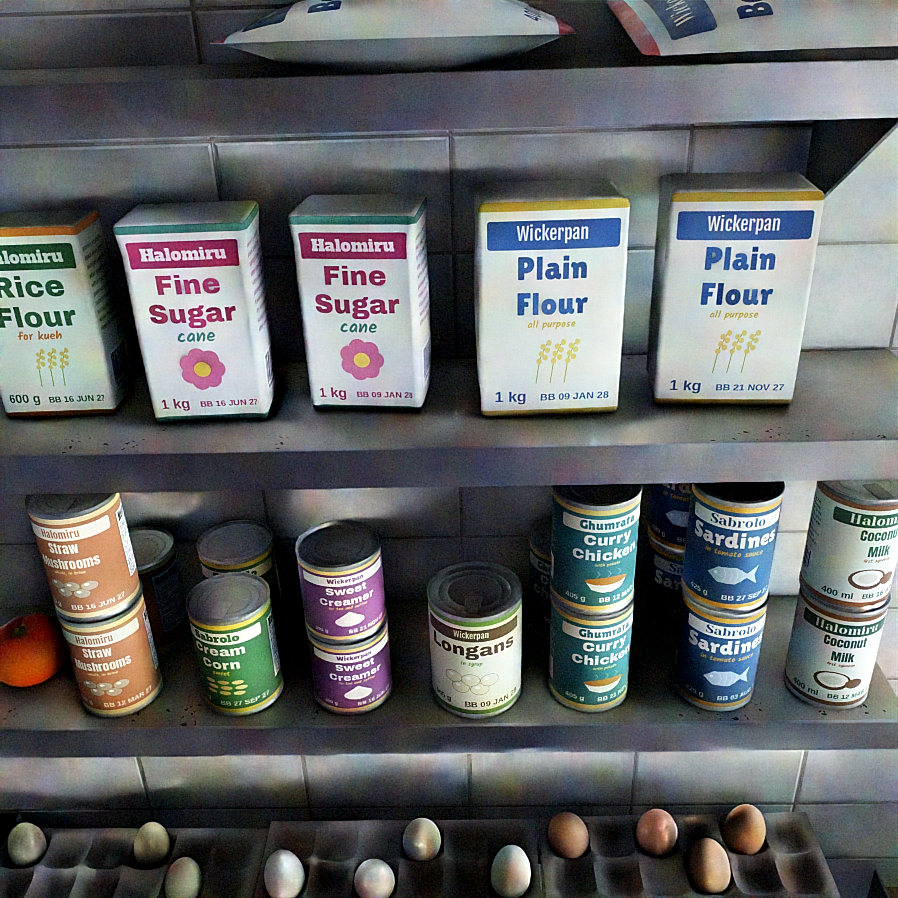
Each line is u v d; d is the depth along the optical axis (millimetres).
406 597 993
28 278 713
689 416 738
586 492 763
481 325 706
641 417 739
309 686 880
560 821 1007
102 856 1065
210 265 690
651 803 1137
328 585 778
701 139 765
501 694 831
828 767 1103
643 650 911
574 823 1007
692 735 818
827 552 772
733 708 835
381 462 692
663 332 724
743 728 813
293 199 794
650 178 781
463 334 850
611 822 1053
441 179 784
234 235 679
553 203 664
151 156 779
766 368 730
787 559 962
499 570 848
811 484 919
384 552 966
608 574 769
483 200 668
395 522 948
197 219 679
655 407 755
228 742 831
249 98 571
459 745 828
